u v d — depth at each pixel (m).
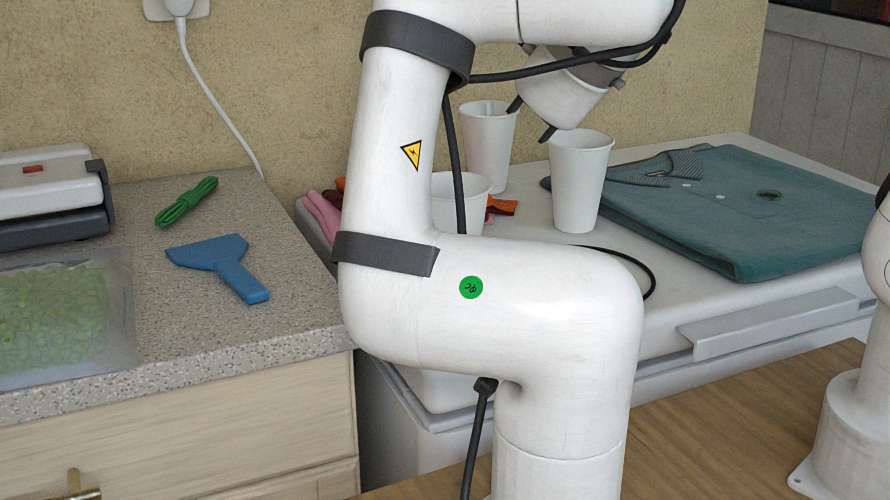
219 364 0.745
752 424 0.799
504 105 1.160
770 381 0.864
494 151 1.125
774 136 2.570
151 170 1.127
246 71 1.128
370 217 0.476
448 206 0.845
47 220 0.915
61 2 1.008
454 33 0.502
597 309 0.450
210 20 1.085
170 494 0.798
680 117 1.455
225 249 0.912
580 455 0.480
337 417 0.842
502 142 1.122
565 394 0.462
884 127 2.225
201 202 1.051
